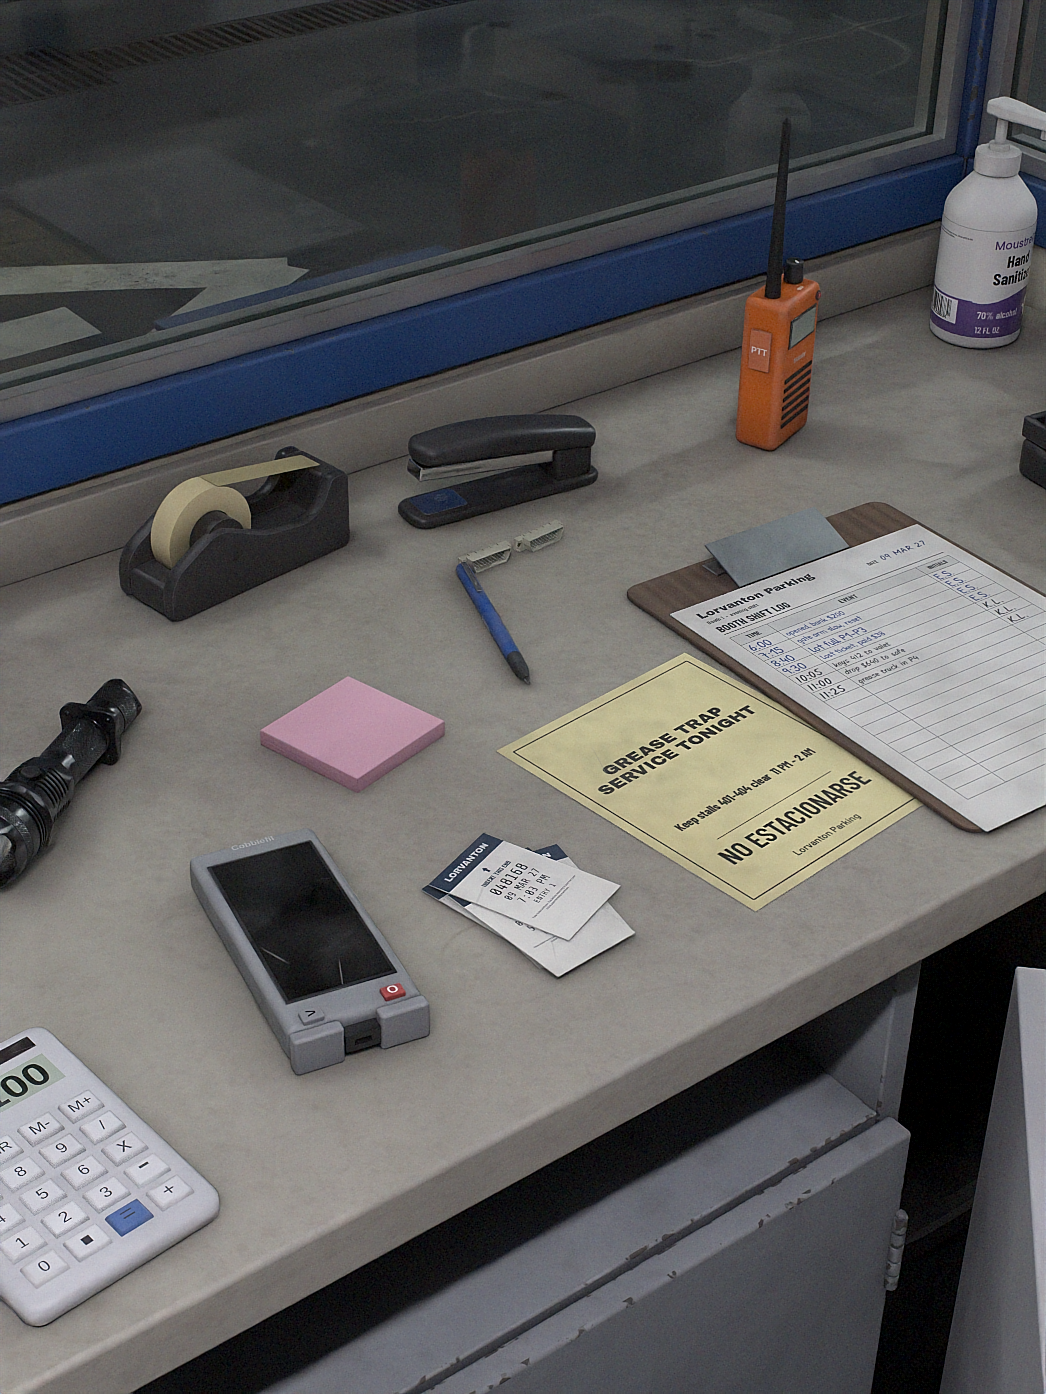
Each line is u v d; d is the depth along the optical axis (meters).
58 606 1.415
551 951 1.132
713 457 1.604
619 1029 1.090
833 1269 1.301
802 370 1.604
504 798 1.250
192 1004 1.100
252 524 1.464
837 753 1.292
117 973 1.119
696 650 1.384
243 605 1.420
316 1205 0.990
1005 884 1.213
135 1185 0.979
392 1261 1.190
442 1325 1.155
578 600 1.433
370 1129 1.030
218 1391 1.117
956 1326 1.330
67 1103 1.013
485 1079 1.059
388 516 1.522
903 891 1.186
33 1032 1.052
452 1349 1.142
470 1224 1.214
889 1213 1.313
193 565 1.388
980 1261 1.239
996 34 1.796
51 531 1.437
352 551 1.481
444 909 1.166
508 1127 1.033
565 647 1.385
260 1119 1.034
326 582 1.446
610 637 1.396
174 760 1.275
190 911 1.161
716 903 1.174
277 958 1.095
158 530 1.398
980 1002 1.943
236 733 1.299
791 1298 1.285
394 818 1.232
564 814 1.238
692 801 1.249
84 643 1.379
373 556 1.476
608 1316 1.169
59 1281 0.934
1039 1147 1.088
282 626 1.400
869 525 1.516
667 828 1.228
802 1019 1.146
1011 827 1.235
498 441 1.503
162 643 1.380
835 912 1.170
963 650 1.382
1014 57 1.805
